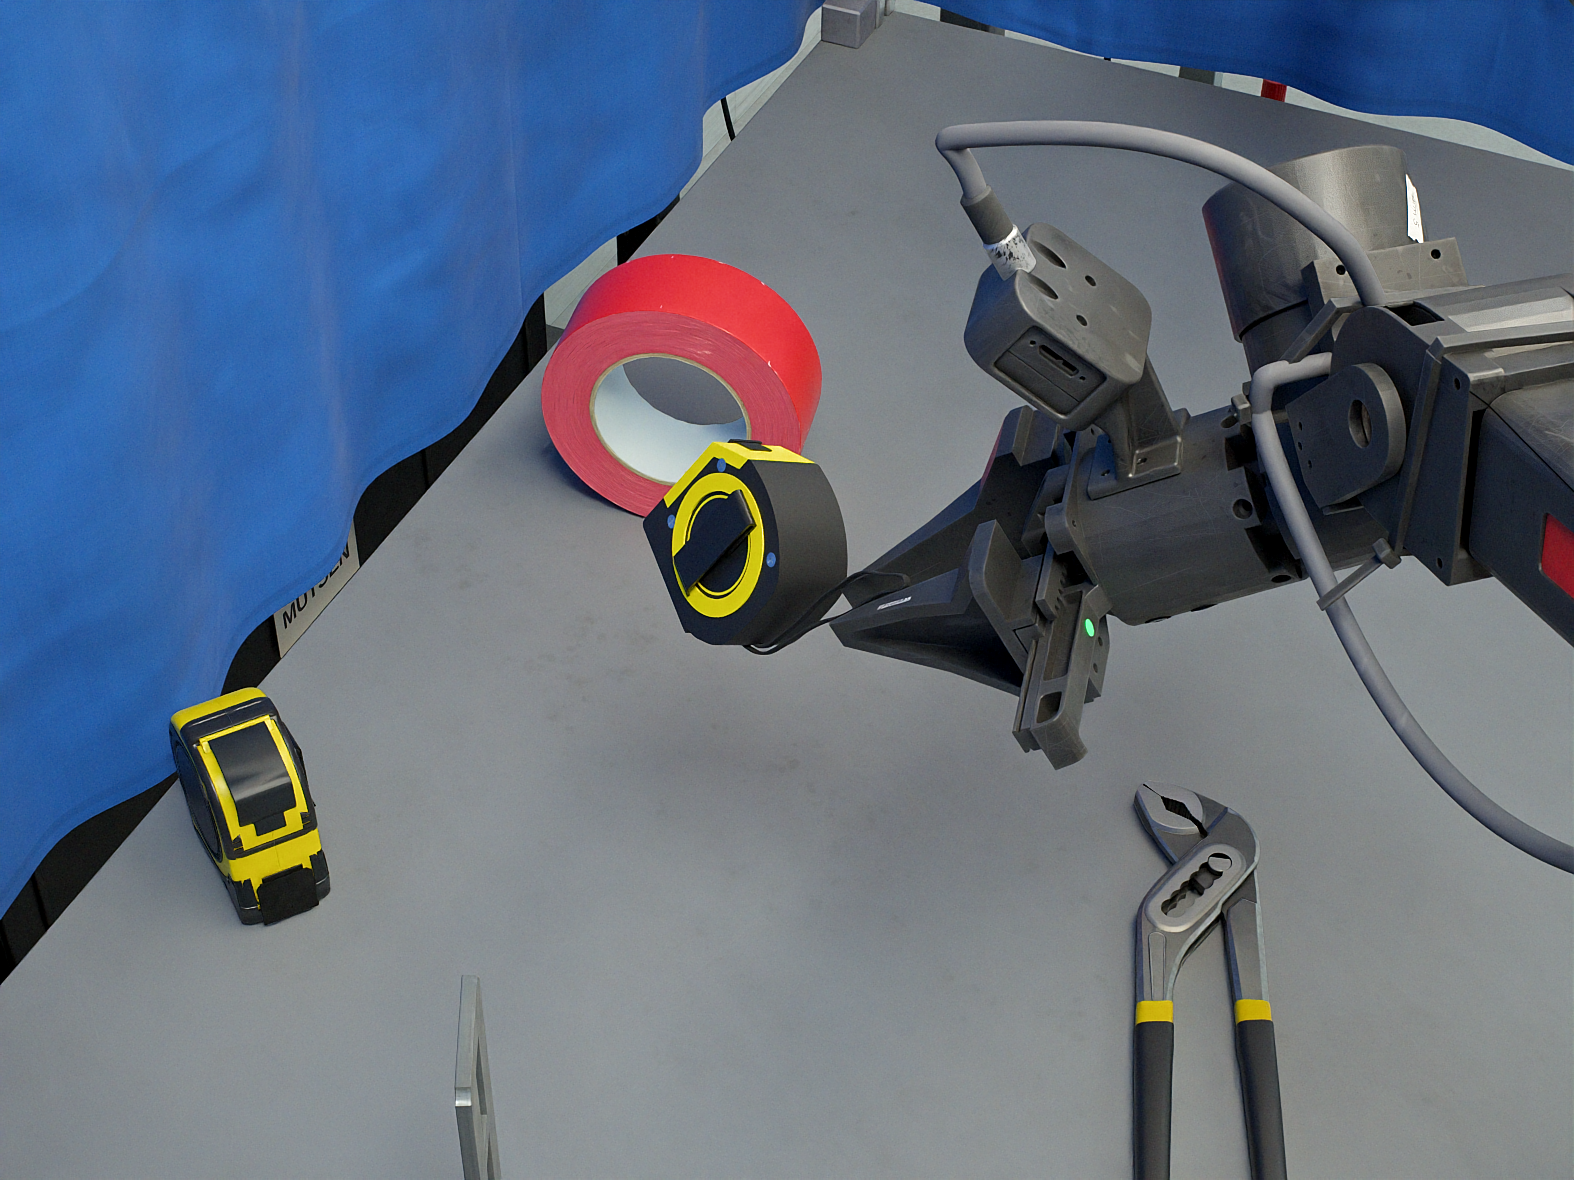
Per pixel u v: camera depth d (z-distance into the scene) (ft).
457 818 3.579
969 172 2.251
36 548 3.235
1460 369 1.987
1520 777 3.676
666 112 4.639
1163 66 10.455
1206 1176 3.142
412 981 3.355
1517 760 3.702
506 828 3.566
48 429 3.145
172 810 3.579
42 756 3.426
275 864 3.375
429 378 4.132
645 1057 3.267
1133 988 3.368
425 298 4.030
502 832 3.560
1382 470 2.103
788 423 3.879
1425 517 2.090
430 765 3.656
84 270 3.077
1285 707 3.778
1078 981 3.375
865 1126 3.192
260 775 3.303
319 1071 3.240
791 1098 3.223
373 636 3.860
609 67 4.448
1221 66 5.181
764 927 3.437
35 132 2.913
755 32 5.051
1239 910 3.430
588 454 4.013
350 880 3.487
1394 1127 3.202
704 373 4.378
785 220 4.743
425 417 4.172
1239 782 3.659
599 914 3.449
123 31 3.088
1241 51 5.147
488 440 4.227
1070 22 5.210
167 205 3.303
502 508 4.095
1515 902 3.493
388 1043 3.276
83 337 3.119
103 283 3.124
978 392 4.351
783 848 3.547
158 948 3.388
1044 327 2.273
